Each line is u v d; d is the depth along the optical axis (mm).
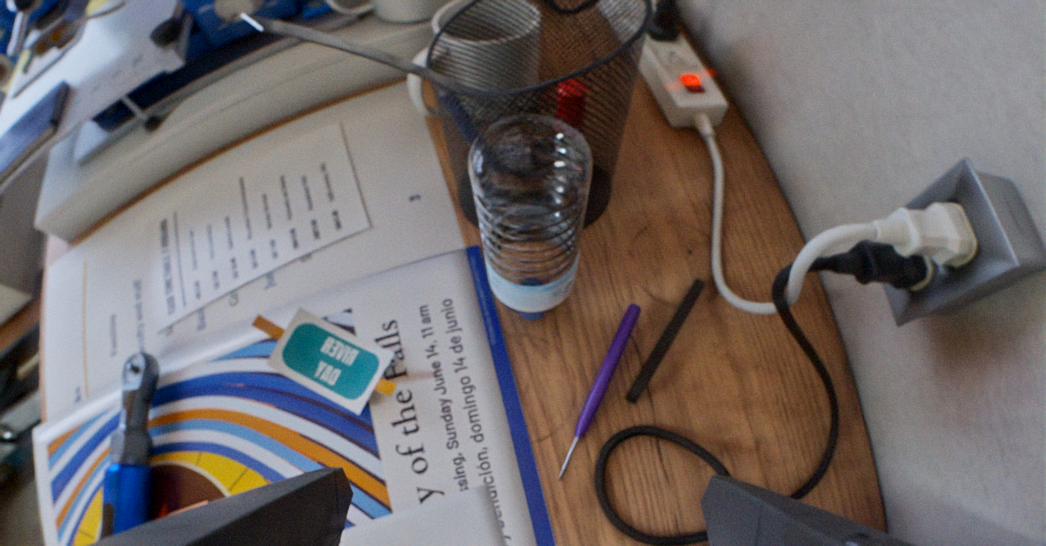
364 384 350
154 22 212
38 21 132
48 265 362
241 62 277
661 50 295
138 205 354
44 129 210
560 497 358
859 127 215
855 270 198
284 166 346
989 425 217
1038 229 126
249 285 356
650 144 336
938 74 126
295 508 96
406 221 348
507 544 360
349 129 343
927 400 269
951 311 213
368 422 358
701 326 346
